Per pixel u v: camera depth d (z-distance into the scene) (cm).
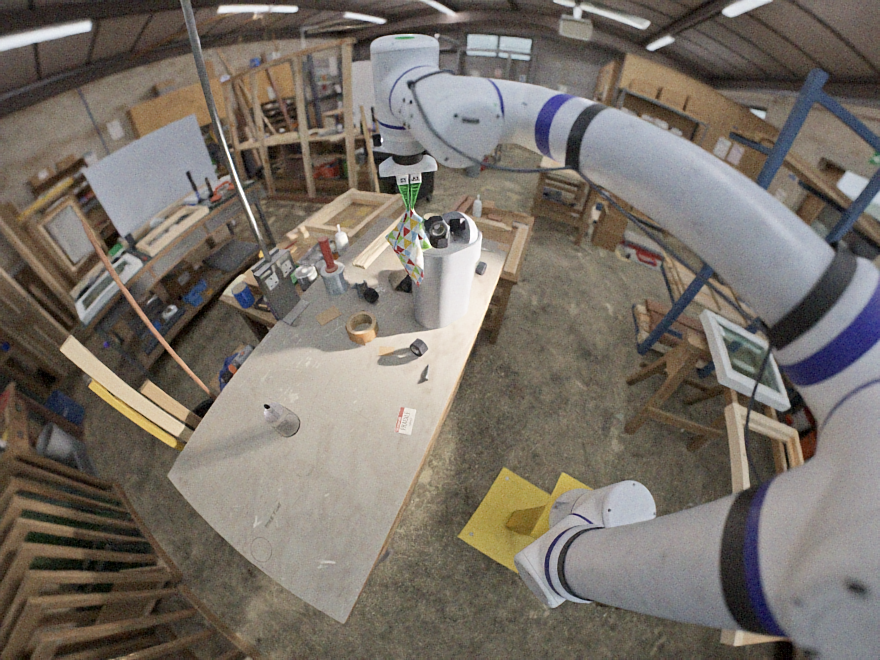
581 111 21.9
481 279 107.2
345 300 98.9
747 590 6.6
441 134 24.3
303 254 129.6
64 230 122.9
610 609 87.6
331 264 91.9
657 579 15.3
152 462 122.8
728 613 7.2
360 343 86.2
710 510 14.6
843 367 6.6
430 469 141.5
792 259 9.8
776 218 10.4
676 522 18.0
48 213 93.0
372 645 81.9
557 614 90.7
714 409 157.0
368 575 48.1
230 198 174.5
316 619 87.4
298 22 307.5
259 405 72.2
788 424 118.2
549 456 145.3
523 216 183.7
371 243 111.2
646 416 135.2
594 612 88.3
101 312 97.8
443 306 83.1
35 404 73.5
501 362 184.7
